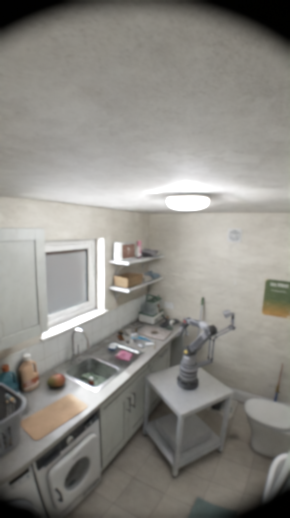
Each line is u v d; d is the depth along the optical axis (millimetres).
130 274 2898
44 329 1561
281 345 2570
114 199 1682
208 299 2977
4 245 1283
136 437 2341
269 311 2605
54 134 497
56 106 372
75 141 543
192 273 3049
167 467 1986
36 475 1237
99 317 2542
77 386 1826
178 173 857
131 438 2327
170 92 330
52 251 2109
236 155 617
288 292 2479
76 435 1520
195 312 3091
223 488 1736
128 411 2102
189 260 3050
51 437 1320
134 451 2165
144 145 570
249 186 1051
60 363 2121
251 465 1945
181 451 1994
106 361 2210
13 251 1334
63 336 2126
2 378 1536
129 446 2225
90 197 1591
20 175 901
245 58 239
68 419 1472
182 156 651
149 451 2167
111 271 2655
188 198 1329
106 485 1795
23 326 1431
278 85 284
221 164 715
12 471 1057
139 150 609
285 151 550
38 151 612
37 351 1895
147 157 670
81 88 320
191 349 2022
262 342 2682
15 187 1178
